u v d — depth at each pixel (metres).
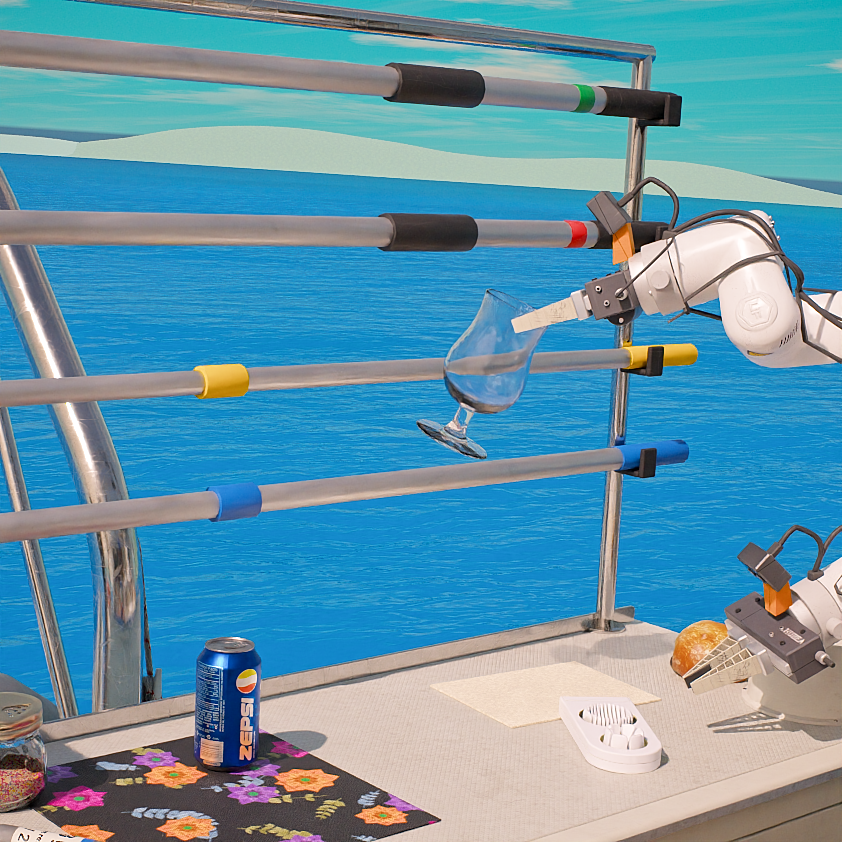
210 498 1.699
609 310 1.673
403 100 1.786
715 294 1.693
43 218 1.529
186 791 1.558
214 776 1.599
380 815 1.524
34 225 1.521
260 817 1.506
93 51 1.533
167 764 1.624
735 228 1.670
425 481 1.883
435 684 1.911
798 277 1.649
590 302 1.677
